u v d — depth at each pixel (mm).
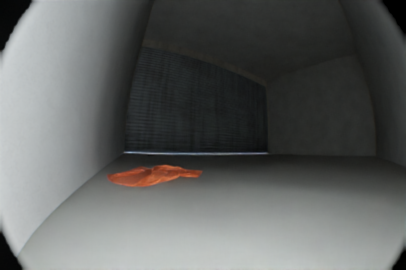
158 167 802
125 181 525
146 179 535
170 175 658
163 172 665
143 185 505
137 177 625
